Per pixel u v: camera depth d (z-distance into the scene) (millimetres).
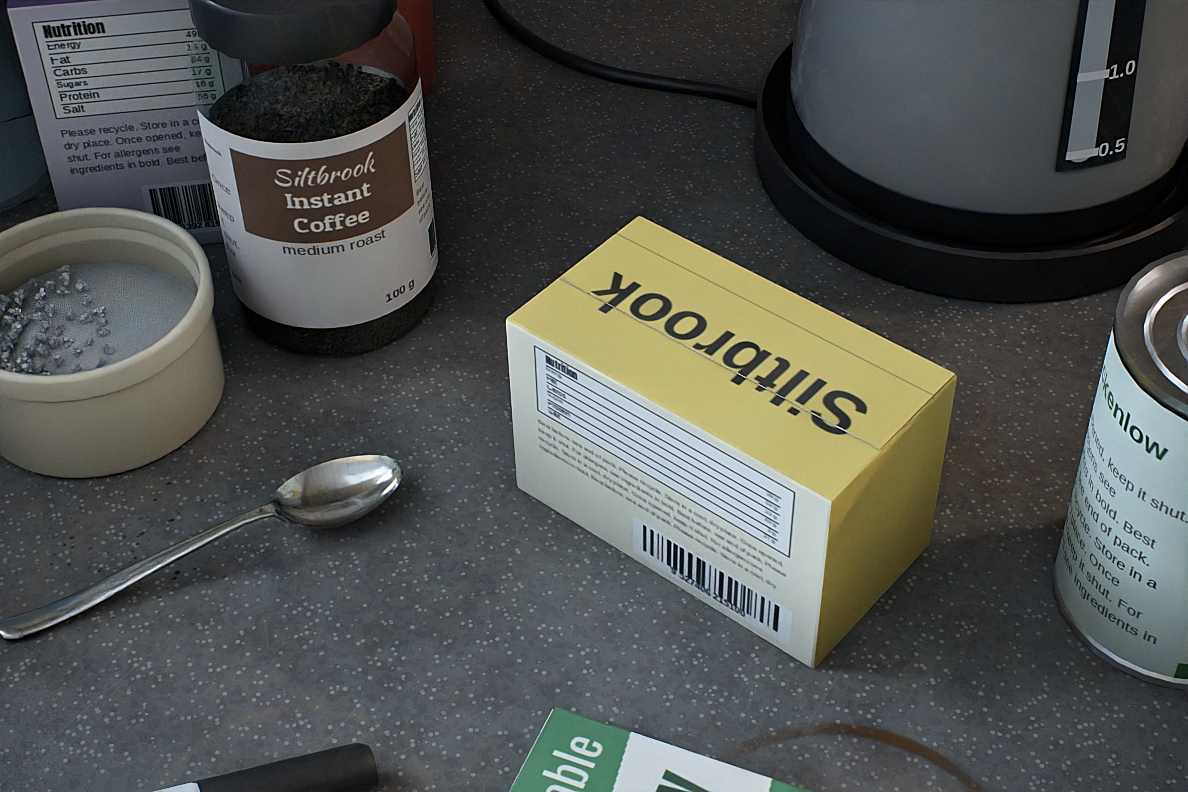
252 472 610
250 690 545
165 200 679
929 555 579
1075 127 628
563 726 528
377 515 595
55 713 540
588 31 801
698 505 538
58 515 597
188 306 629
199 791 495
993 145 634
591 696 541
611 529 577
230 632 561
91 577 578
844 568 526
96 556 584
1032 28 606
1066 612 557
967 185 646
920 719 533
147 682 547
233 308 671
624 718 535
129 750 530
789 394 524
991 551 580
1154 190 666
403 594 571
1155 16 613
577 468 571
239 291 641
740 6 814
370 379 642
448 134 747
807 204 682
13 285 637
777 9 811
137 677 549
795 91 696
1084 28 605
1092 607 541
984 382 636
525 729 533
